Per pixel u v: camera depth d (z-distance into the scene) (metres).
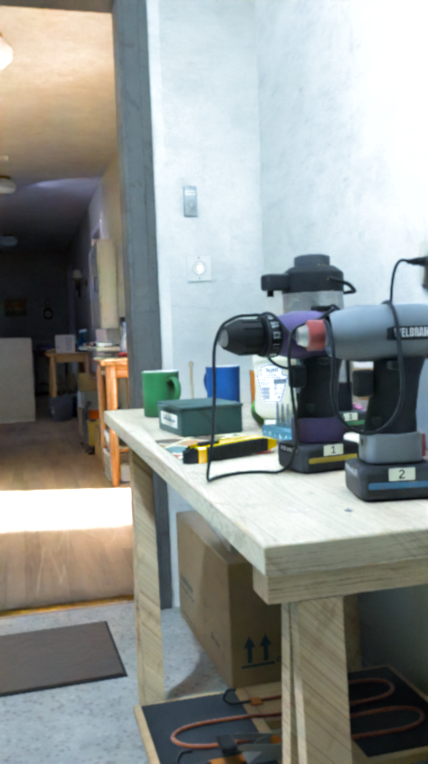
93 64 4.080
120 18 2.398
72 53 3.912
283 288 1.691
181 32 2.461
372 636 1.899
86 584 2.826
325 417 0.911
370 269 1.802
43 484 4.815
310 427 0.902
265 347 0.921
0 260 12.336
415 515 0.681
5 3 2.477
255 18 2.521
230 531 0.702
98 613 2.524
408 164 1.604
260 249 2.567
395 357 0.750
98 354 8.220
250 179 2.546
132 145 2.428
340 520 0.673
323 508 0.721
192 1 2.465
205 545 2.107
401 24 1.601
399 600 1.749
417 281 1.594
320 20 2.008
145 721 1.526
